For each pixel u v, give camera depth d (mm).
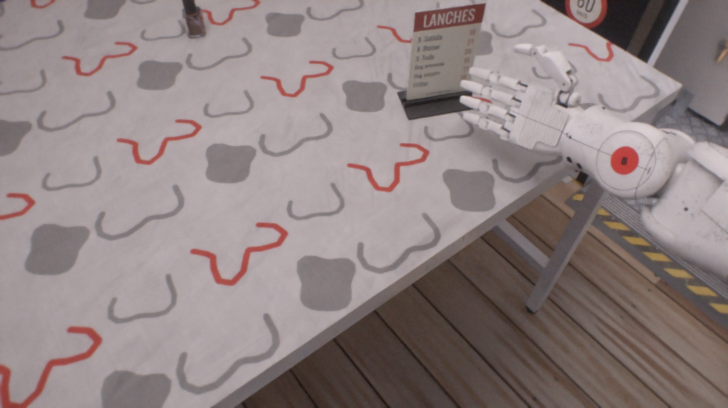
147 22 942
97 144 758
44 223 672
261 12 967
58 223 673
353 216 688
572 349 1430
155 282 624
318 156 751
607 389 1366
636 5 1335
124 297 611
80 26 931
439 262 715
